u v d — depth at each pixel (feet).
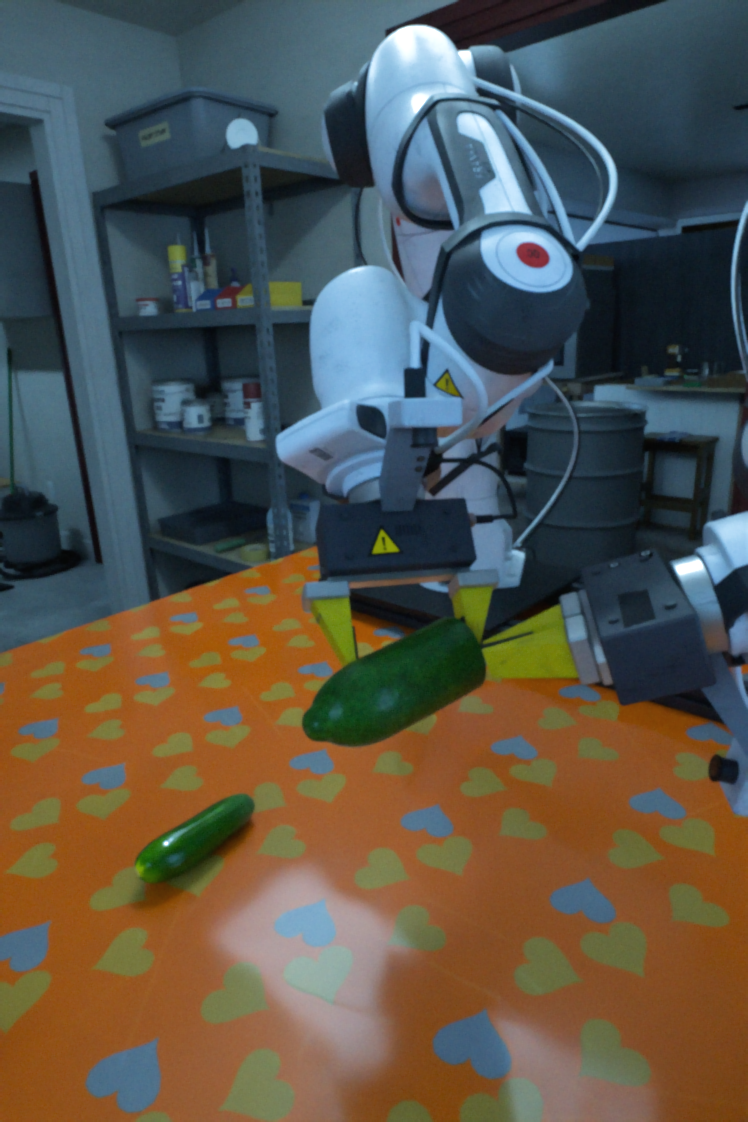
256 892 1.901
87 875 1.985
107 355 9.085
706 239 15.790
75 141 8.333
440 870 1.951
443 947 1.709
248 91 8.474
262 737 2.627
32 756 2.566
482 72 2.391
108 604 12.179
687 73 11.215
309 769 2.424
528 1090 1.383
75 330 8.858
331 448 1.565
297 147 8.193
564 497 12.231
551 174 15.708
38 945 1.762
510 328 1.539
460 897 1.856
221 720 2.754
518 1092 1.381
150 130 7.859
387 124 2.056
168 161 7.847
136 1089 1.415
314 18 7.578
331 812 2.203
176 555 9.435
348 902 1.855
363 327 1.732
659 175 19.256
